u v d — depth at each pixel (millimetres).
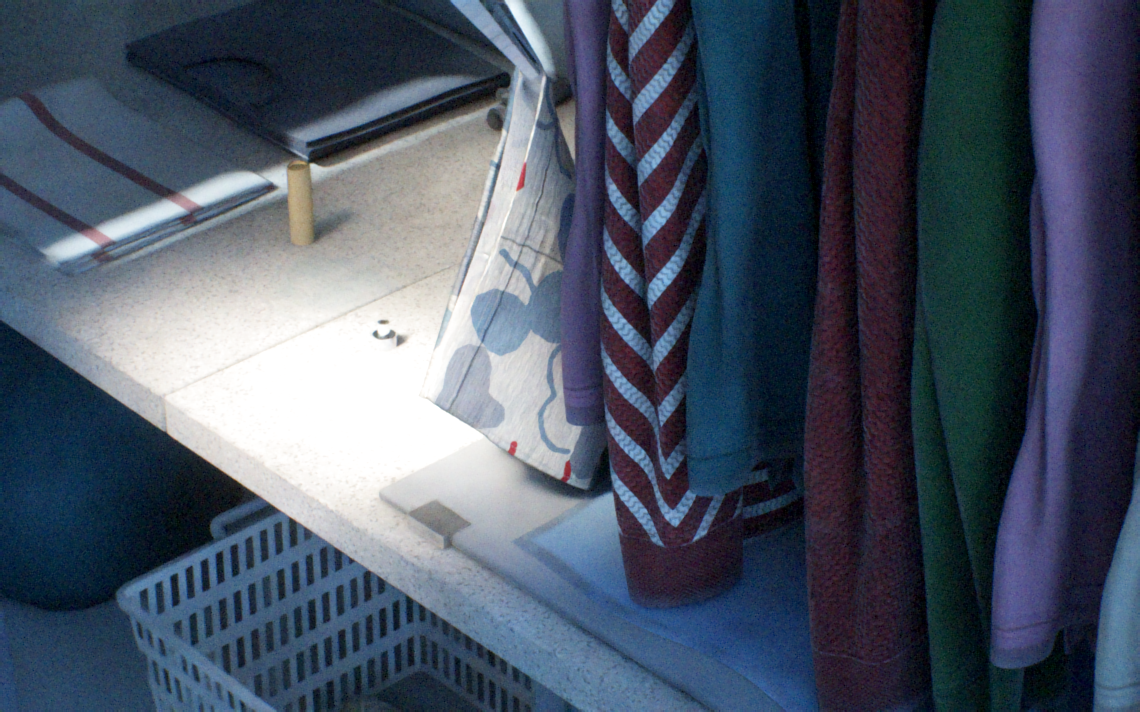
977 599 1560
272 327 2087
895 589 1568
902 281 1456
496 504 1858
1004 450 1459
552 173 1780
